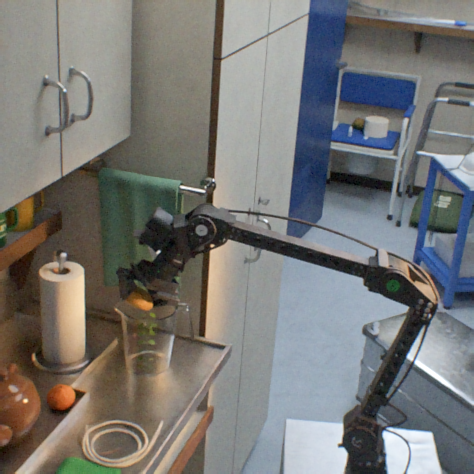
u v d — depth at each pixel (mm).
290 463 1884
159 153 1895
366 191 5594
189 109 1826
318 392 3378
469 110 5240
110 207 1900
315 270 4421
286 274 4354
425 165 5477
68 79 1537
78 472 1554
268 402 3018
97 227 2036
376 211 5268
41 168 1506
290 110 2446
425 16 5011
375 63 5325
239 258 2222
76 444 1640
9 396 1585
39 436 1655
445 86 5232
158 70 1814
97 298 2124
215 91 1789
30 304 2140
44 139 1496
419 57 5216
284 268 4419
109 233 1925
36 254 2136
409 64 5255
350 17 4945
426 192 4293
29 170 1468
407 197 5539
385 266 1571
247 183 2150
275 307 2802
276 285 2747
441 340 3161
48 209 1997
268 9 2019
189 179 1895
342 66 4518
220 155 1882
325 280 4319
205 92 1797
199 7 1726
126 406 1766
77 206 2032
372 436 1731
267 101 2179
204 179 1875
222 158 1901
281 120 2365
